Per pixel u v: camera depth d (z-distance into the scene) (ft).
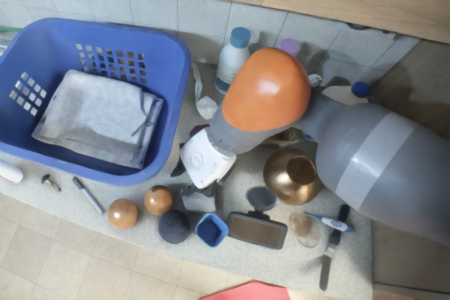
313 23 2.180
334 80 2.684
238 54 2.303
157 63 2.545
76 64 2.885
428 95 1.748
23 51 2.463
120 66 2.905
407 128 0.877
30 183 2.420
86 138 2.499
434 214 0.763
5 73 2.286
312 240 2.019
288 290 4.042
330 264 1.886
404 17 0.813
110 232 2.162
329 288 1.815
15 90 2.411
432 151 0.798
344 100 1.965
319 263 1.920
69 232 4.773
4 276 4.356
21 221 4.902
